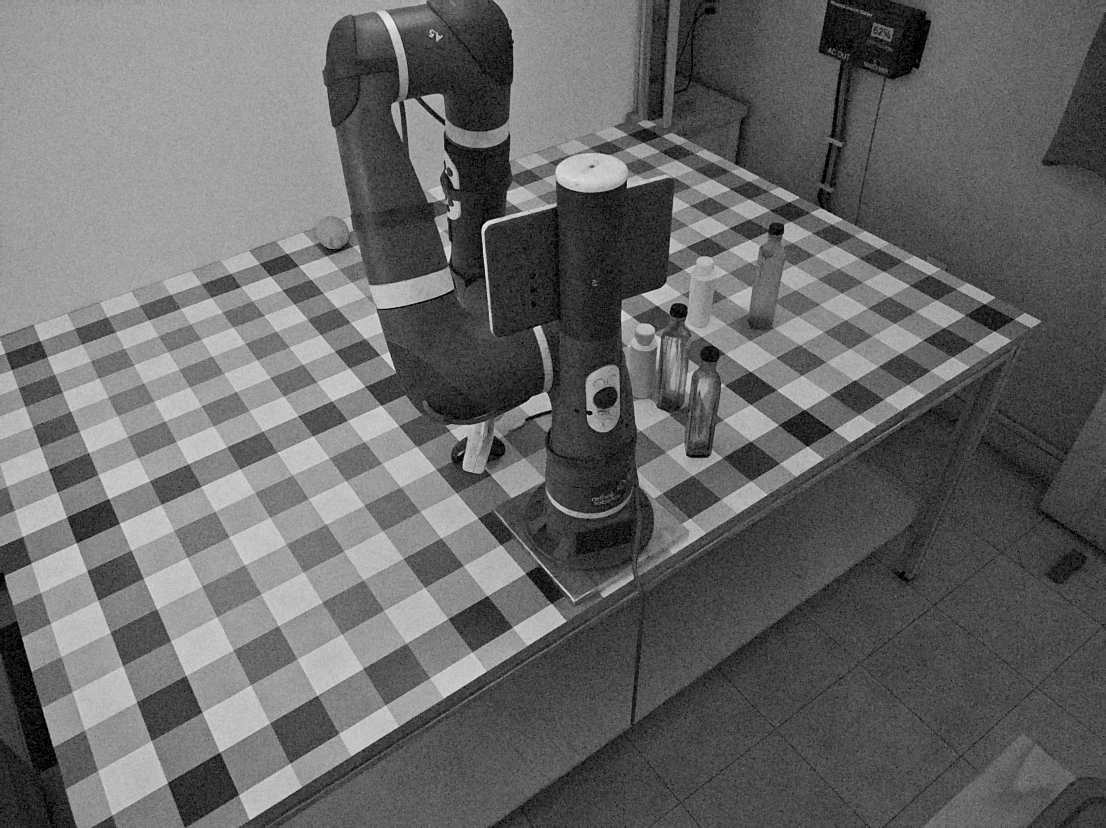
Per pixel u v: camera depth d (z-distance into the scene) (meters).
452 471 1.470
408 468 1.478
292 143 1.936
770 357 1.676
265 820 1.065
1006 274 2.429
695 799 1.918
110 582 1.313
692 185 2.201
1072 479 2.368
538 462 1.480
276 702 1.158
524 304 1.042
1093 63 1.929
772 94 2.868
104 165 1.727
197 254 1.951
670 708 2.082
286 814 1.107
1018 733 2.011
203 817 1.046
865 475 2.314
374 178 1.005
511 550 1.340
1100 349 2.290
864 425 1.528
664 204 1.044
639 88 2.425
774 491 1.422
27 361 1.728
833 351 1.685
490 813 1.675
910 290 1.832
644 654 1.927
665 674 1.889
